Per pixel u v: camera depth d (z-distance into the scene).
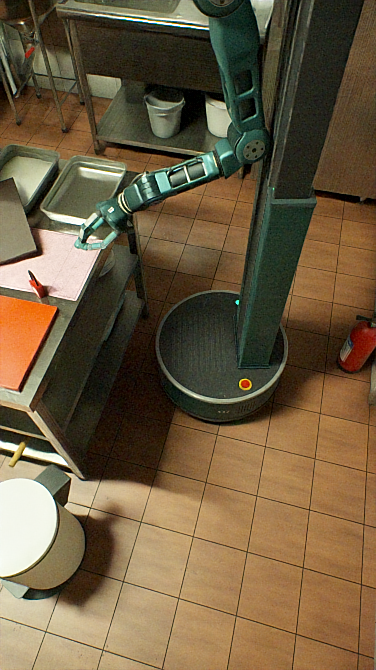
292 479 1.769
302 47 0.800
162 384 1.892
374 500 1.727
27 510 1.294
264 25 2.062
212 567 1.606
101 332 1.587
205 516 1.697
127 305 2.009
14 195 1.363
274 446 1.840
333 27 0.772
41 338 1.155
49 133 2.960
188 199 2.625
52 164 1.476
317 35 0.782
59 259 1.314
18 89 2.931
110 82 3.076
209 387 1.706
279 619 1.524
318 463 1.803
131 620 1.523
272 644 1.488
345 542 1.649
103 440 1.854
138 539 1.655
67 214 1.415
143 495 1.738
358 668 1.455
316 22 0.765
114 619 1.525
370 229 2.492
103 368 1.840
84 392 1.783
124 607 1.543
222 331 1.839
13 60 3.010
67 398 1.453
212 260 2.375
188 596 1.559
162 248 2.421
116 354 1.875
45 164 1.518
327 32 0.778
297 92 0.864
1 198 1.362
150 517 1.695
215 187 2.679
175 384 1.715
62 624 1.518
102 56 2.328
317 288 2.274
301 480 1.767
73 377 1.493
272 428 1.880
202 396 1.687
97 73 2.410
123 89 2.981
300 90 0.861
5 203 1.354
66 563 1.460
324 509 1.710
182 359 1.771
